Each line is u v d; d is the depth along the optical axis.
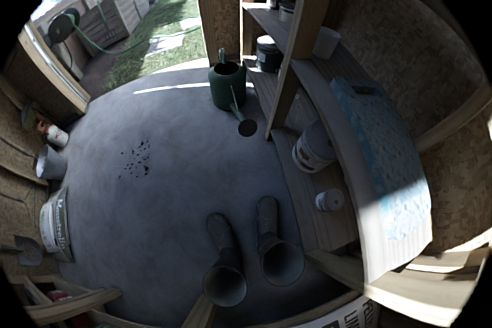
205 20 0.683
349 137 0.293
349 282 0.270
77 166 0.833
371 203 0.251
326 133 0.534
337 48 0.406
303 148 0.573
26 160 0.478
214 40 0.848
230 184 0.807
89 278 0.585
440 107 0.182
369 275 0.206
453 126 0.127
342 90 0.296
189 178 0.815
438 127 0.178
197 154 0.855
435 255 0.190
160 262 0.678
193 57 1.130
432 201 0.258
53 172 0.664
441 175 0.221
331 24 0.464
